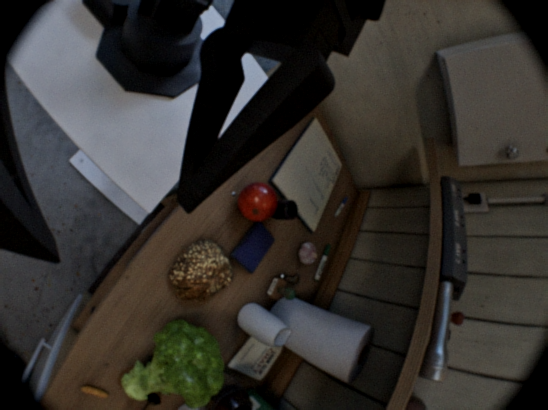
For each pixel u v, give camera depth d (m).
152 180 0.260
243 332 0.375
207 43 0.057
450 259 0.252
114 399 0.176
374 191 0.752
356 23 0.054
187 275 0.270
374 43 0.376
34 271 0.510
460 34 0.233
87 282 0.707
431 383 0.229
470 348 0.224
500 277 0.262
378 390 0.282
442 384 0.213
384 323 0.390
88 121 0.188
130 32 0.163
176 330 0.237
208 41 0.056
